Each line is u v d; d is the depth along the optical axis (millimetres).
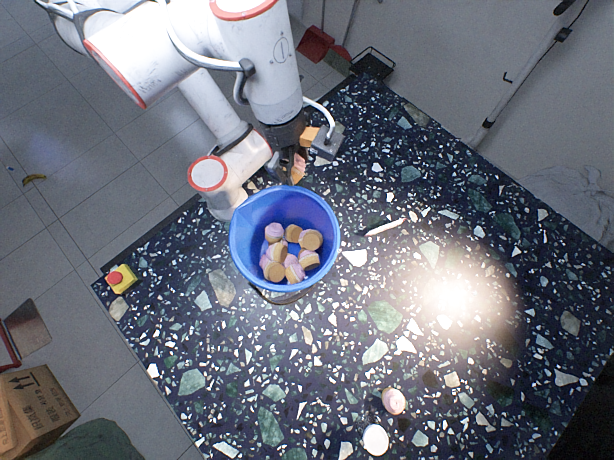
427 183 922
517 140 1672
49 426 1267
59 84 2170
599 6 1073
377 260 838
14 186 1875
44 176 1871
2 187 1874
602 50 1149
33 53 2284
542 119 1493
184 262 843
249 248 722
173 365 749
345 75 2133
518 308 788
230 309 796
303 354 754
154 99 310
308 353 755
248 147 727
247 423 703
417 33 1679
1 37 2351
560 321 775
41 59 2261
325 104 1036
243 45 259
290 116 353
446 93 1809
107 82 2171
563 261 831
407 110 1023
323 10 2008
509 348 754
